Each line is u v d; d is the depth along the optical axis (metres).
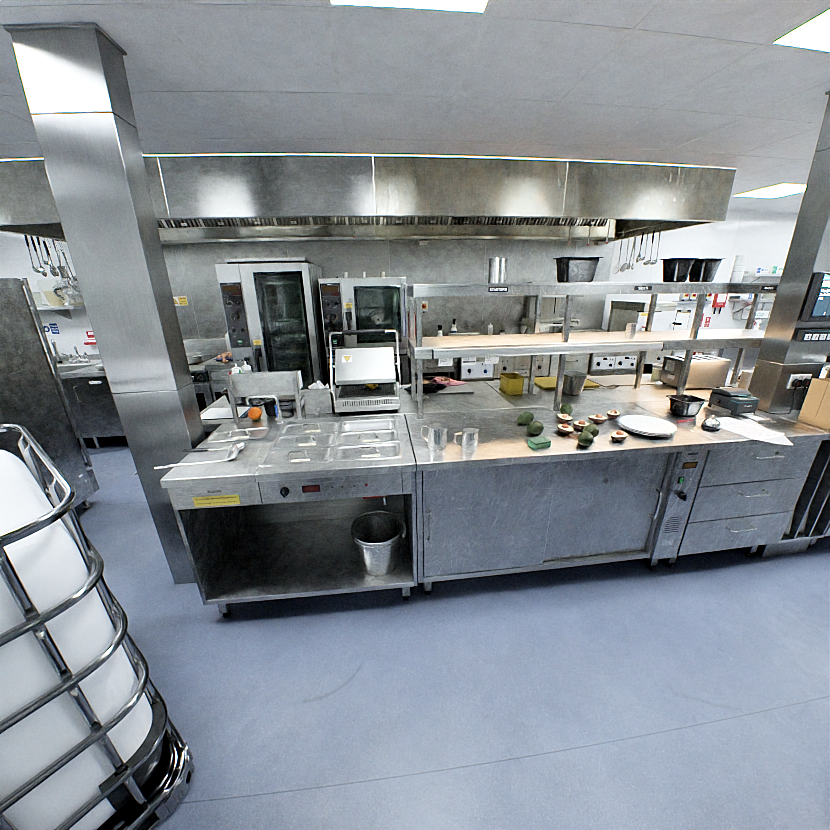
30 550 0.780
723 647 1.631
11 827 0.778
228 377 2.010
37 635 0.775
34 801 0.825
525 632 1.748
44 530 0.829
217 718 1.398
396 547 1.862
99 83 1.267
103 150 1.339
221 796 1.167
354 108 1.918
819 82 1.612
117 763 0.956
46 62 1.225
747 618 1.770
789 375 2.045
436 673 1.567
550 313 4.612
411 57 1.488
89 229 1.424
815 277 1.790
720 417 2.038
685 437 1.781
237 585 1.835
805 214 1.845
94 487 2.844
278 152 2.511
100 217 1.414
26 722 0.792
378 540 2.071
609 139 2.361
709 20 1.250
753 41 1.352
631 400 2.370
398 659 1.631
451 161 2.684
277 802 1.154
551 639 1.708
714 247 4.701
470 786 1.191
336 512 2.362
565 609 1.868
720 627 1.730
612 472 1.797
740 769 1.196
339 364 2.155
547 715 1.394
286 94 1.750
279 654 1.659
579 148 2.526
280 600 1.958
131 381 1.649
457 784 1.197
